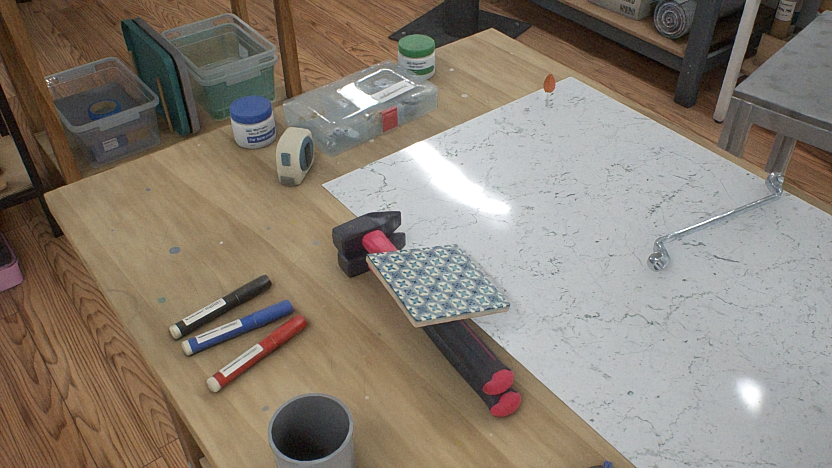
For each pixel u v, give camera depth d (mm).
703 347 902
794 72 1416
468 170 1175
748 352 896
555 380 867
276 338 897
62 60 3269
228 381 860
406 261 922
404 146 1228
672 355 893
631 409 836
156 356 900
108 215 1101
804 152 2702
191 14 3605
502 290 977
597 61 3222
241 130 1203
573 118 1285
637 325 929
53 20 3568
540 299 964
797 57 1459
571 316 942
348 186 1147
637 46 3013
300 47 3341
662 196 1122
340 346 909
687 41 2921
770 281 985
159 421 1861
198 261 1025
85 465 1770
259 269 1012
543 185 1145
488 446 803
